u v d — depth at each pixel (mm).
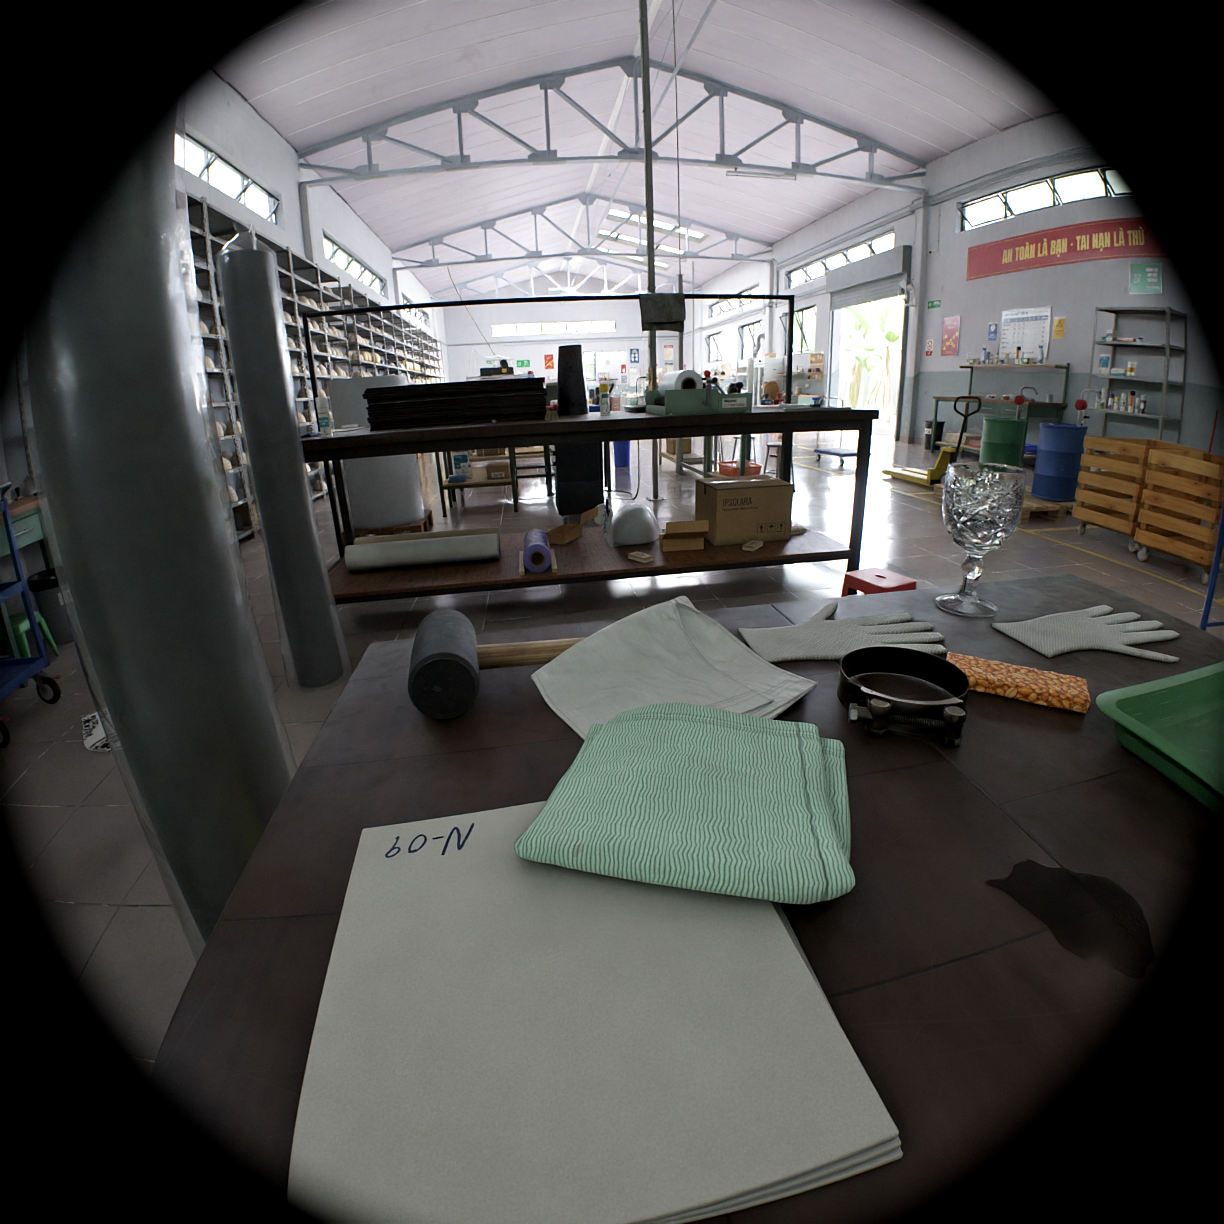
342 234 9791
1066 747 386
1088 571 3263
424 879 299
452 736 444
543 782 388
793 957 247
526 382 2756
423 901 285
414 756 421
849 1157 170
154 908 1227
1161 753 337
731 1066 204
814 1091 192
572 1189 166
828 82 7362
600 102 9133
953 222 8520
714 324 20448
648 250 5134
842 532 4306
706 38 6991
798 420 2679
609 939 262
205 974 247
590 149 11232
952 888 284
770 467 7766
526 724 457
